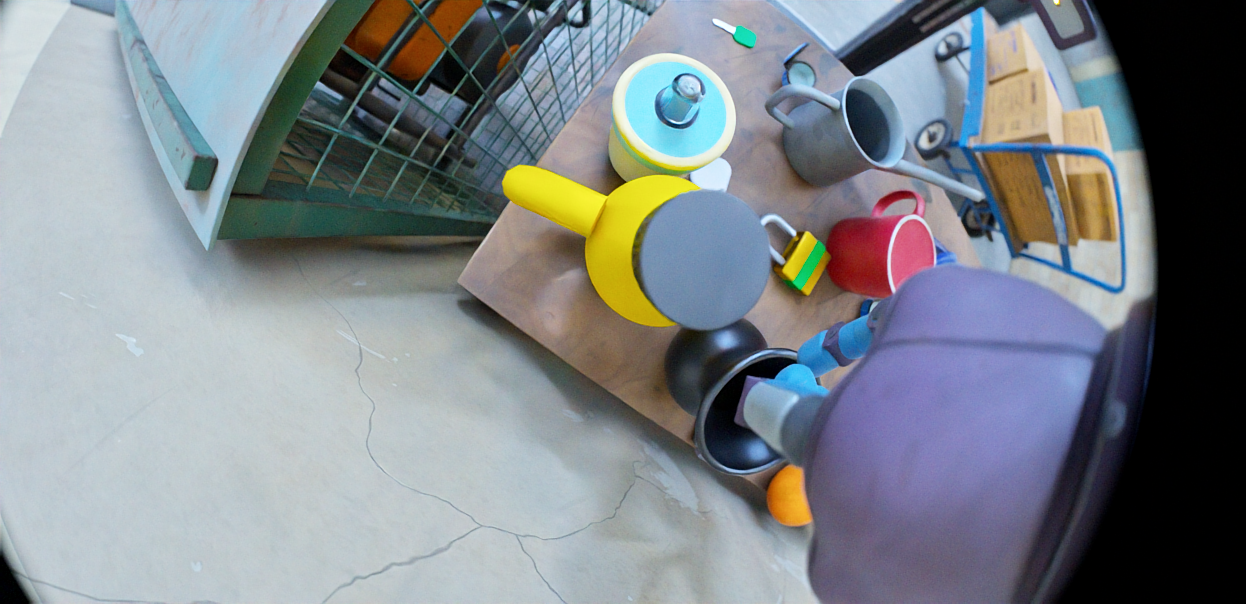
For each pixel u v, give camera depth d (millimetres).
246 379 121
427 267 412
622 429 345
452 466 169
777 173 287
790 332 300
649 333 320
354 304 242
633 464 287
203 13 110
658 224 107
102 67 131
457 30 428
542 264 327
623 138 193
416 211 356
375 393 180
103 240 83
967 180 788
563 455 242
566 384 367
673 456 352
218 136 111
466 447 190
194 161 98
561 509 185
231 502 71
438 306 339
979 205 705
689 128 184
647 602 135
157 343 89
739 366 176
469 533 133
